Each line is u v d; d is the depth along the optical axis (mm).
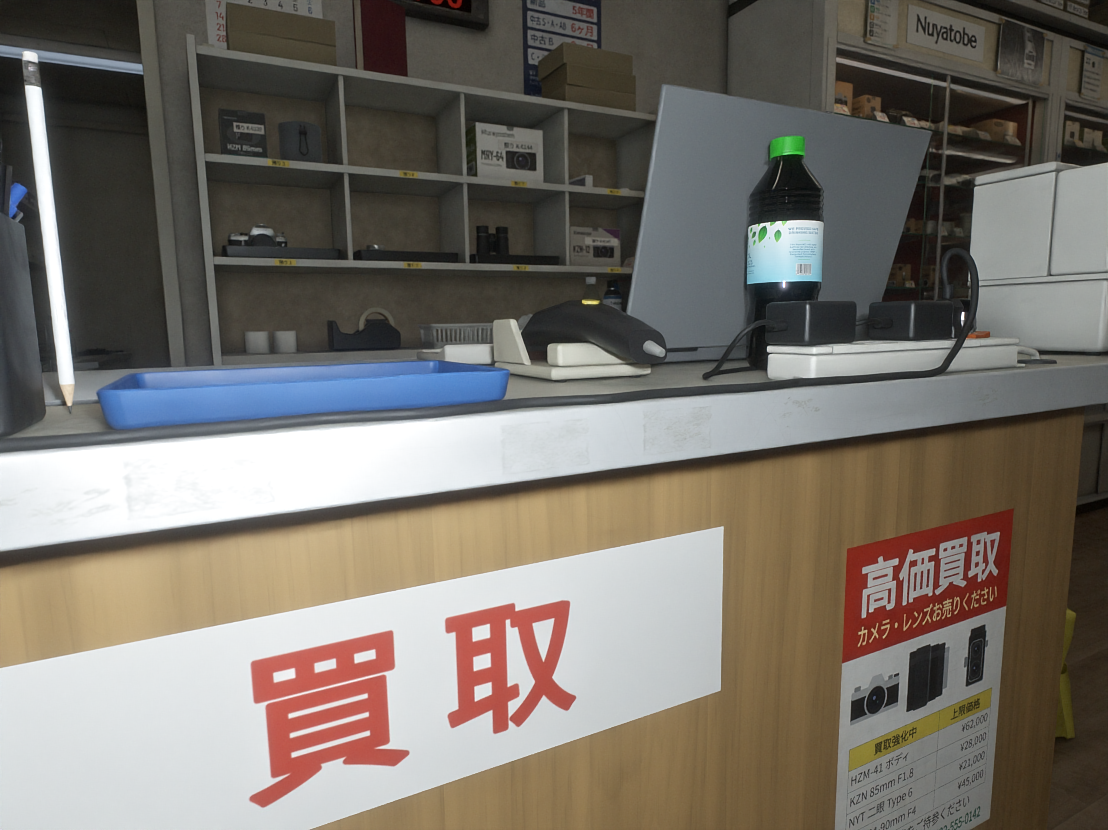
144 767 409
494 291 2184
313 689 450
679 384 482
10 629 371
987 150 2804
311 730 453
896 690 748
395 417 321
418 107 1944
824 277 759
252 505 286
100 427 318
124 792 405
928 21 2334
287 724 445
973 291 536
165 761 413
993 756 858
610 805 580
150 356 4618
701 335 711
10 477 247
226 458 279
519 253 2209
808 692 681
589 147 2283
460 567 490
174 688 411
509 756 527
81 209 4351
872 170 728
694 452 394
